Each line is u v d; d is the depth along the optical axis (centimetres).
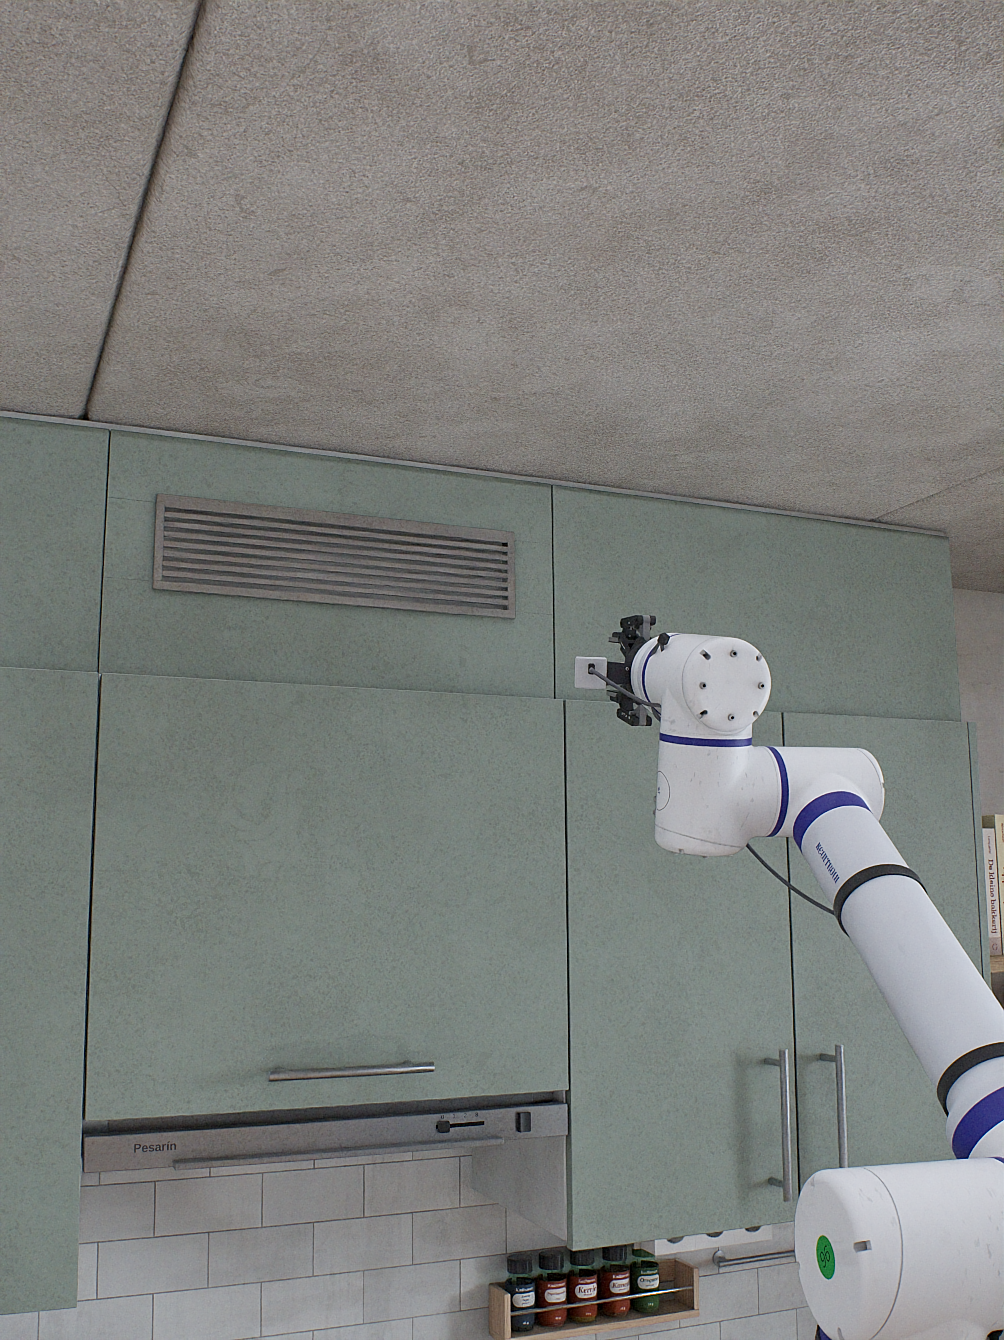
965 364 141.6
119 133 97.1
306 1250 180.3
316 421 158.5
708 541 188.4
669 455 171.7
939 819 193.4
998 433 163.3
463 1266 188.7
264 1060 149.1
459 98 93.4
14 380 144.4
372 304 126.8
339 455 169.0
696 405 154.0
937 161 101.5
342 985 154.1
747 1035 174.7
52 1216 137.5
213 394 149.4
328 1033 152.6
